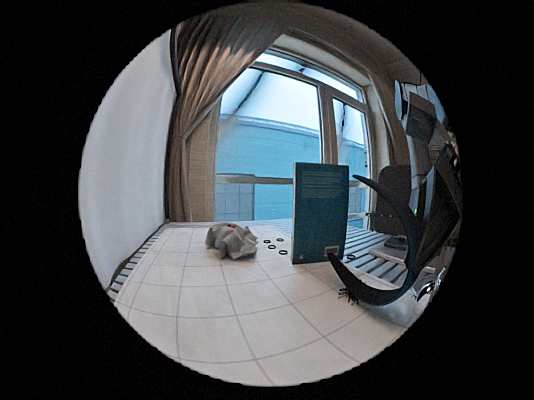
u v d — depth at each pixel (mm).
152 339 67
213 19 656
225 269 284
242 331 130
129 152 263
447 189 74
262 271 286
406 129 154
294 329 135
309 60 1423
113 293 100
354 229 584
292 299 197
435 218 90
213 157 1111
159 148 524
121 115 184
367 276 234
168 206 611
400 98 263
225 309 168
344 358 73
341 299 184
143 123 322
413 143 269
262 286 233
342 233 320
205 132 880
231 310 167
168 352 60
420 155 255
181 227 564
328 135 1509
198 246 390
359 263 294
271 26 864
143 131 336
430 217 87
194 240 434
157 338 75
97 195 143
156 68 268
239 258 341
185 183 777
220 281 238
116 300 90
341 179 315
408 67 1331
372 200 1820
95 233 119
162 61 283
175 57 320
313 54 1345
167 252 319
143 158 368
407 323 77
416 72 1185
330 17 1046
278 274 275
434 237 86
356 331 111
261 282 246
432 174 89
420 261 89
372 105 1769
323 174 312
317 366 71
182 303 160
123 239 231
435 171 84
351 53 1497
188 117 746
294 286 233
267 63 1231
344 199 317
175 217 759
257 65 1195
